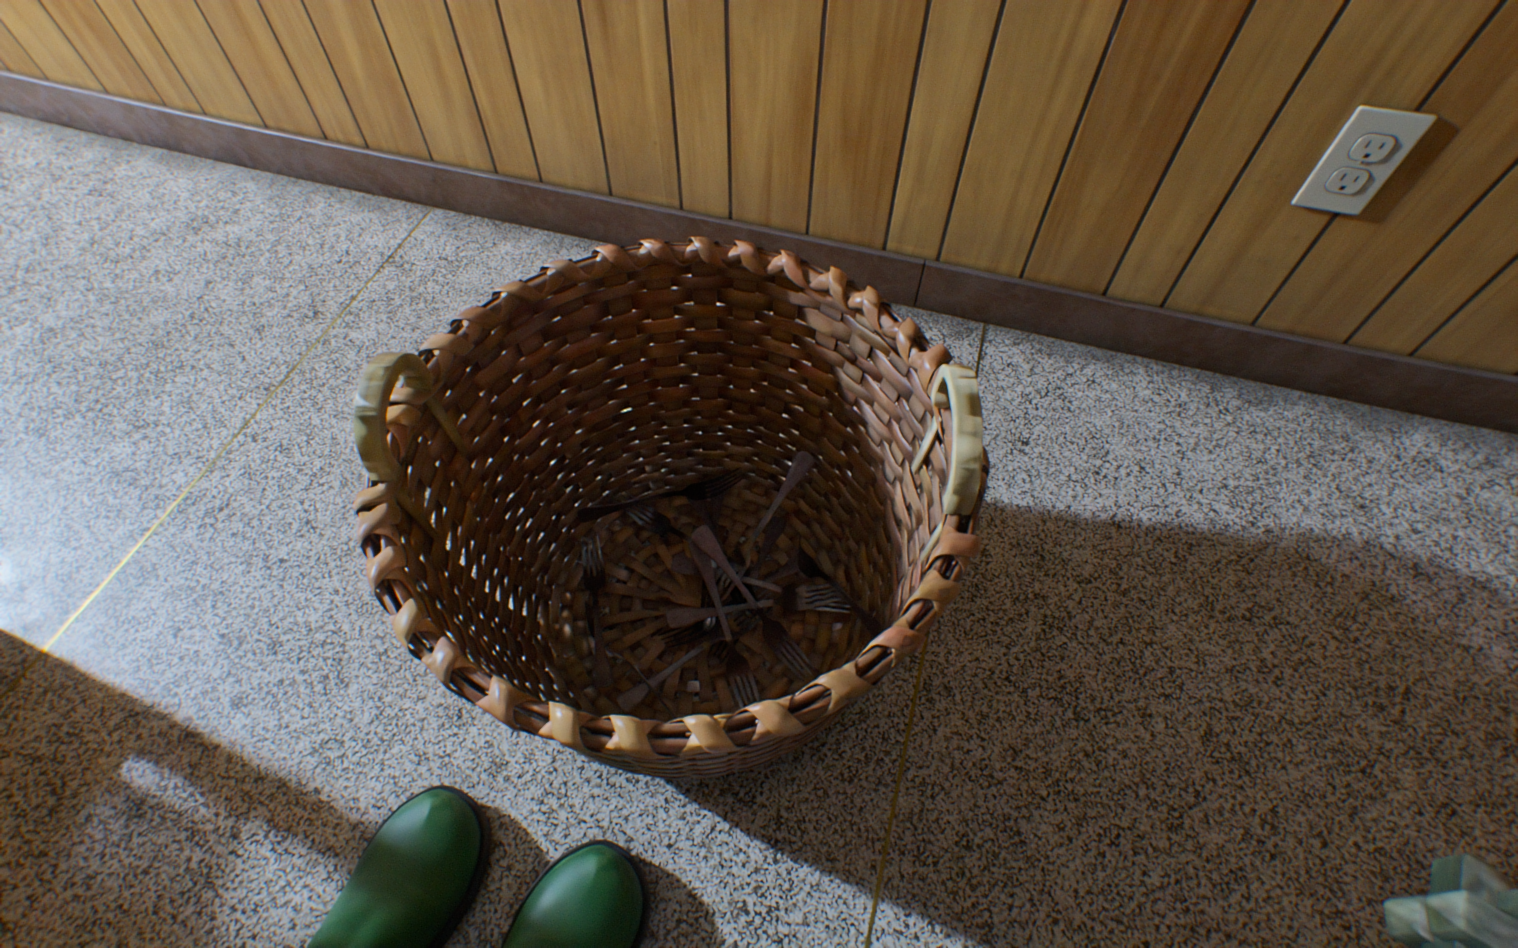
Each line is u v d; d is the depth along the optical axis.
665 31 0.931
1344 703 0.815
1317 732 0.797
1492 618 0.872
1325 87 0.779
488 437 0.754
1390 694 0.821
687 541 0.889
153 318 1.123
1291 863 0.727
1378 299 0.938
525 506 0.843
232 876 0.713
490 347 0.712
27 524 0.925
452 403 0.695
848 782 0.766
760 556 0.895
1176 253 0.966
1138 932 0.694
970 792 0.761
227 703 0.804
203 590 0.877
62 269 1.179
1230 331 1.019
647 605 0.869
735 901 0.705
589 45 0.974
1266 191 0.874
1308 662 0.840
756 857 0.726
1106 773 0.772
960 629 0.859
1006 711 0.807
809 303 0.751
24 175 1.309
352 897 0.647
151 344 1.094
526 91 1.056
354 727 0.791
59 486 0.956
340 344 1.097
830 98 0.938
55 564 0.895
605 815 0.746
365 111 1.167
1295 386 1.058
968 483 0.549
